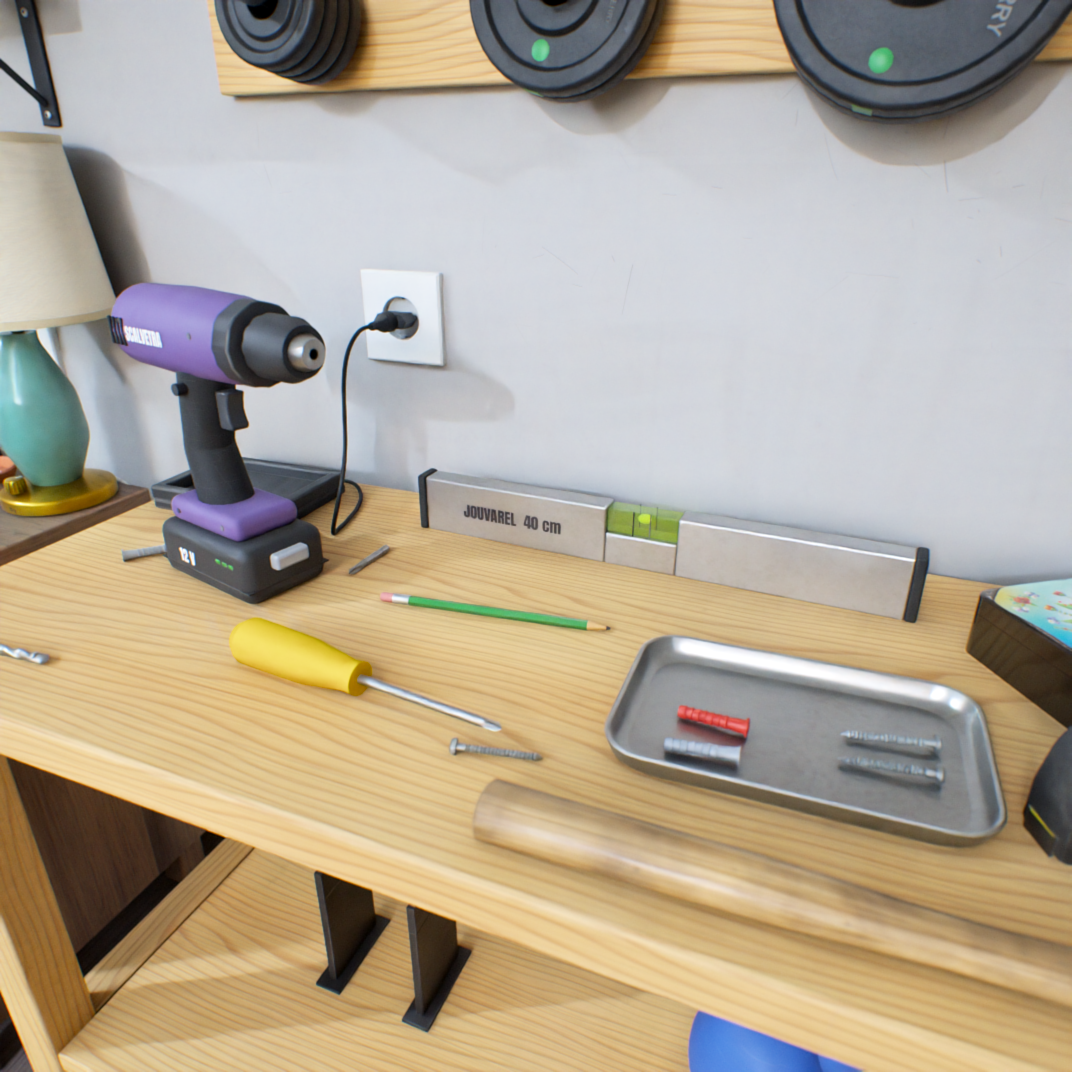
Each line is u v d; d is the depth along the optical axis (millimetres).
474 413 771
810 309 620
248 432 891
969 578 653
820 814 391
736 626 566
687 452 704
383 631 559
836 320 616
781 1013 318
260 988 763
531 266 692
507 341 728
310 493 746
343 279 769
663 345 675
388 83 659
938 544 652
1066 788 364
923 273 582
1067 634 469
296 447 873
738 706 475
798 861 371
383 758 437
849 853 376
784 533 592
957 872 366
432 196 702
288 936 815
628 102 613
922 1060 300
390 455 829
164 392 917
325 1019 735
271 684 500
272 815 401
